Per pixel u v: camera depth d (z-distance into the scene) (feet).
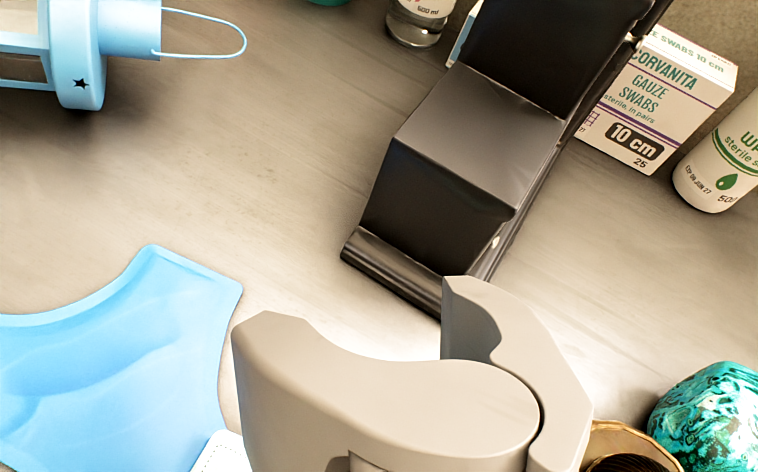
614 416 1.450
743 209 1.977
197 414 1.201
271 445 0.677
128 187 1.450
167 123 1.581
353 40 1.944
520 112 1.361
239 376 0.753
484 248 1.322
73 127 1.502
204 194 1.493
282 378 0.617
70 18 1.241
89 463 1.104
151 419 1.165
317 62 1.847
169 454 1.143
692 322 1.667
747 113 1.691
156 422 1.166
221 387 1.253
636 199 1.876
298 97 1.750
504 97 1.377
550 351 0.647
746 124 1.693
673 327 1.641
